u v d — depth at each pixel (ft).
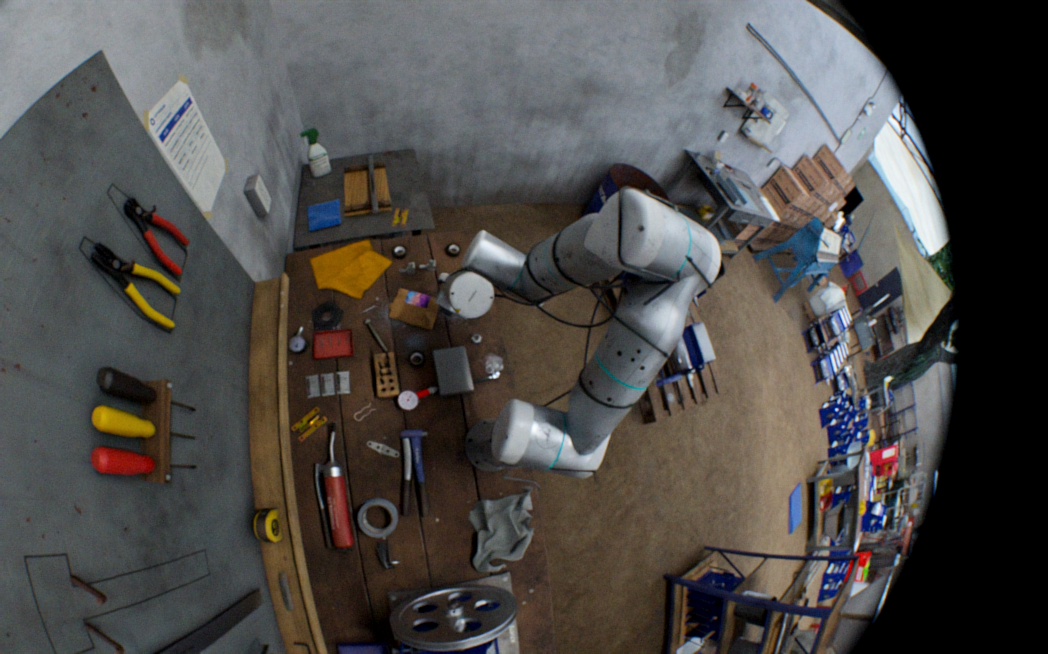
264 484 1.941
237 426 1.936
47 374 0.539
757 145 4.656
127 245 1.019
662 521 4.688
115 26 0.493
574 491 5.147
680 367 4.933
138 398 0.942
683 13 2.133
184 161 1.548
